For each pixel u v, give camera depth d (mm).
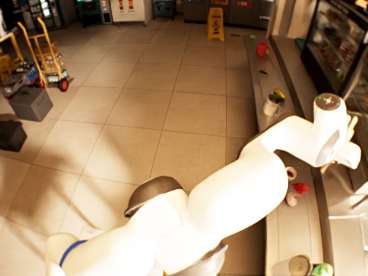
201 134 2238
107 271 279
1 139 1871
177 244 317
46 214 1619
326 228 750
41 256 1365
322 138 440
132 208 349
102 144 2149
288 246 738
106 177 1899
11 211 1591
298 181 933
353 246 648
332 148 433
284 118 528
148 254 312
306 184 920
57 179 1862
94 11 3973
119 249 288
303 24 1746
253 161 352
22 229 1494
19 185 1785
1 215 1547
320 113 447
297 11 1664
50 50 2372
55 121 2373
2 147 2008
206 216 296
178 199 363
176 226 330
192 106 2516
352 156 518
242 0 3663
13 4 4049
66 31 4346
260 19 3896
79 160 2014
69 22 4481
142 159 2035
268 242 757
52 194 1754
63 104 2575
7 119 2417
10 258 1293
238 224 299
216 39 3728
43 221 1573
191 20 4225
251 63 1601
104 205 1718
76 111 2480
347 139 616
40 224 1551
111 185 1847
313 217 810
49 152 2069
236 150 2104
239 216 296
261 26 4009
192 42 3625
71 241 439
